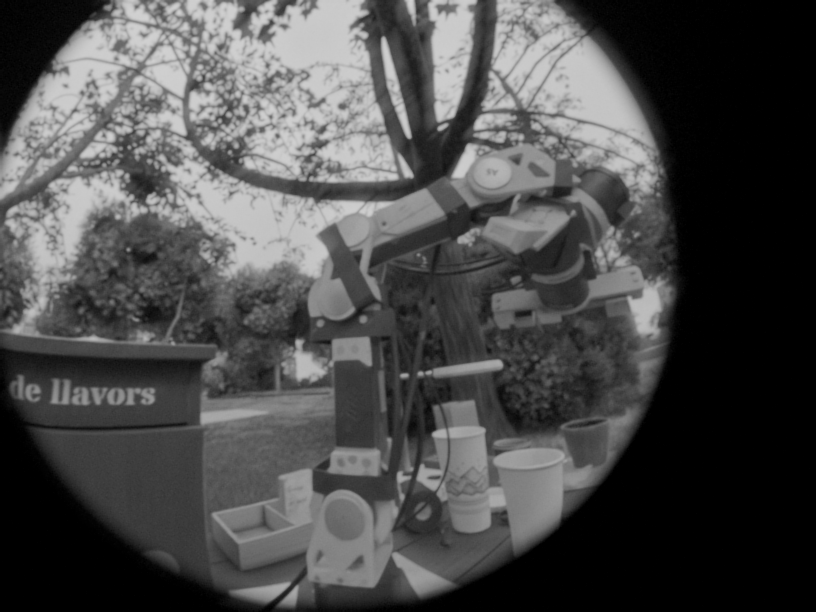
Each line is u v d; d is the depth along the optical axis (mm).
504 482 339
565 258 260
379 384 304
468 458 444
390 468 242
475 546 364
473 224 342
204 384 23340
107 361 215
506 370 2843
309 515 518
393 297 4219
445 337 3177
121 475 181
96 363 210
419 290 4536
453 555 353
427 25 3026
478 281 4135
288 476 529
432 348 4167
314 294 329
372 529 229
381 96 3465
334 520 237
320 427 5319
